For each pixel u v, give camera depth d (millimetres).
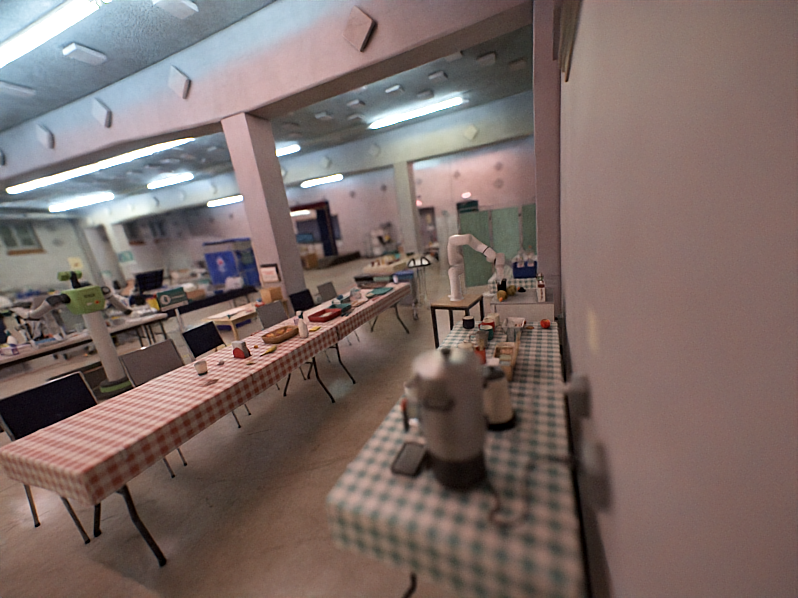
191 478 2373
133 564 1821
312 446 2507
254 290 6651
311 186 17063
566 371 2627
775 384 169
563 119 2304
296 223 18107
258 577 1630
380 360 3894
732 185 200
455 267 2909
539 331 2239
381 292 4208
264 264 4866
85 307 3851
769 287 170
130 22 3839
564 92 2175
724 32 216
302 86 3836
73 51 4172
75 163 6364
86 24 3844
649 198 354
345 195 16387
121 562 1846
